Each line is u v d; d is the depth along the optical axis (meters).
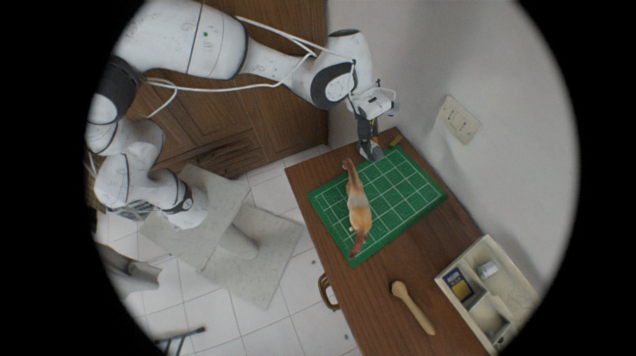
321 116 1.501
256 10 0.835
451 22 0.445
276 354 1.063
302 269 1.310
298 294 1.234
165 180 0.593
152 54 0.261
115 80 0.238
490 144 0.474
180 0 0.255
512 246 0.498
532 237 0.435
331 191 0.649
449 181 0.653
